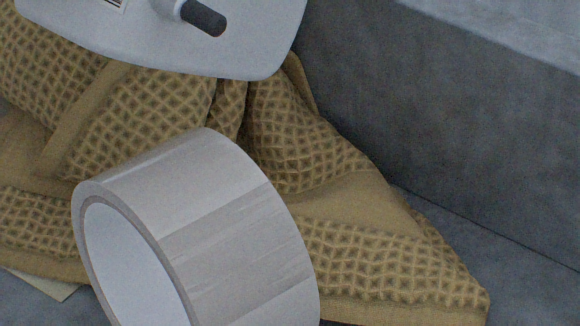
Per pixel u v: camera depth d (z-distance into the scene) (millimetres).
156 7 432
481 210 588
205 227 471
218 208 476
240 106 594
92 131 577
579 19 727
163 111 573
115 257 539
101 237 532
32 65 609
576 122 526
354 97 600
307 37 597
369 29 570
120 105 576
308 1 584
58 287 572
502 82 539
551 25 742
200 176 483
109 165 577
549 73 521
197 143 498
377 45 572
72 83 601
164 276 550
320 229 556
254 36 460
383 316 543
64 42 601
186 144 499
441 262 549
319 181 595
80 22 443
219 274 469
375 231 557
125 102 576
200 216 473
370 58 579
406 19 553
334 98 609
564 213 558
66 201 602
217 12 420
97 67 596
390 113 591
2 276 580
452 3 548
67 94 602
